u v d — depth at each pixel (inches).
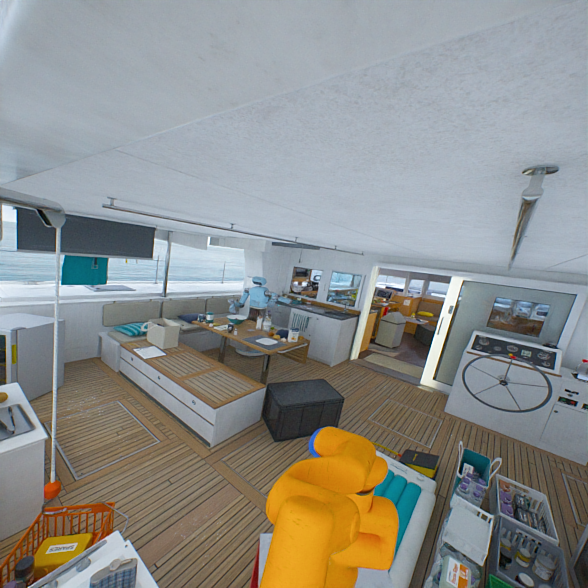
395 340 209.44
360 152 17.28
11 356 84.89
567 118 11.29
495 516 66.21
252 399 92.48
